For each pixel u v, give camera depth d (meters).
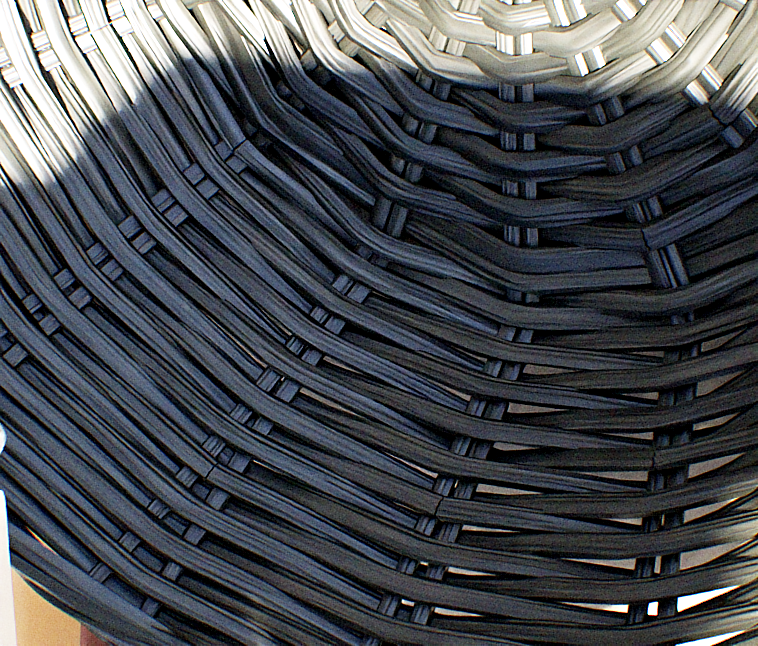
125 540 0.330
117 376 0.336
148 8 0.342
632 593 0.291
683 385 0.305
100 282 0.337
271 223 0.342
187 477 0.333
